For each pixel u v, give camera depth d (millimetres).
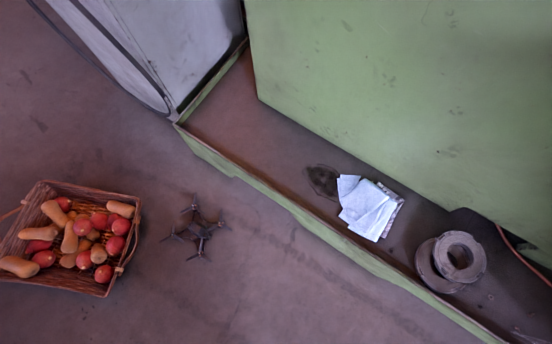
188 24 1015
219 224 1290
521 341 948
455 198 977
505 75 545
